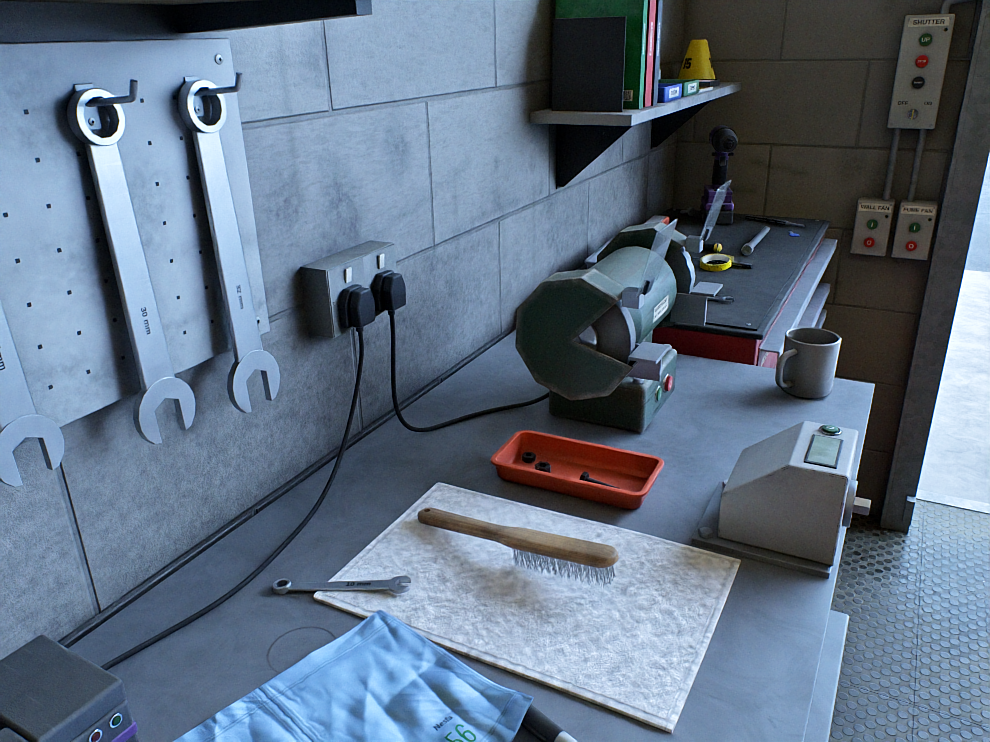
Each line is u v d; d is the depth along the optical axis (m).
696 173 2.411
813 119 2.210
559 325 1.042
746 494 0.860
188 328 0.828
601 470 1.049
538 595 0.819
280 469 1.025
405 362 1.251
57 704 0.606
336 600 0.820
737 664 0.729
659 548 0.889
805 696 0.692
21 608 0.733
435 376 1.341
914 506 2.363
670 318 1.277
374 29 1.050
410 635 0.768
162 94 0.754
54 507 0.746
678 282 1.274
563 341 1.048
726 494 0.872
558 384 1.075
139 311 0.748
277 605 0.821
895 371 2.346
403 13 1.100
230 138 0.837
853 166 2.205
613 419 1.158
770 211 2.350
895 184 2.173
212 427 0.908
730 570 0.850
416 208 1.207
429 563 0.873
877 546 2.379
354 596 0.825
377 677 0.722
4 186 0.638
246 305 0.866
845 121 2.175
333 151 1.016
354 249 1.069
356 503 0.997
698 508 0.968
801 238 1.981
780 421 1.176
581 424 1.182
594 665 0.726
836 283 2.335
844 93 2.153
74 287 0.706
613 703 0.685
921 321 2.206
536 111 1.506
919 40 1.977
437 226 1.269
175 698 0.708
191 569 0.880
